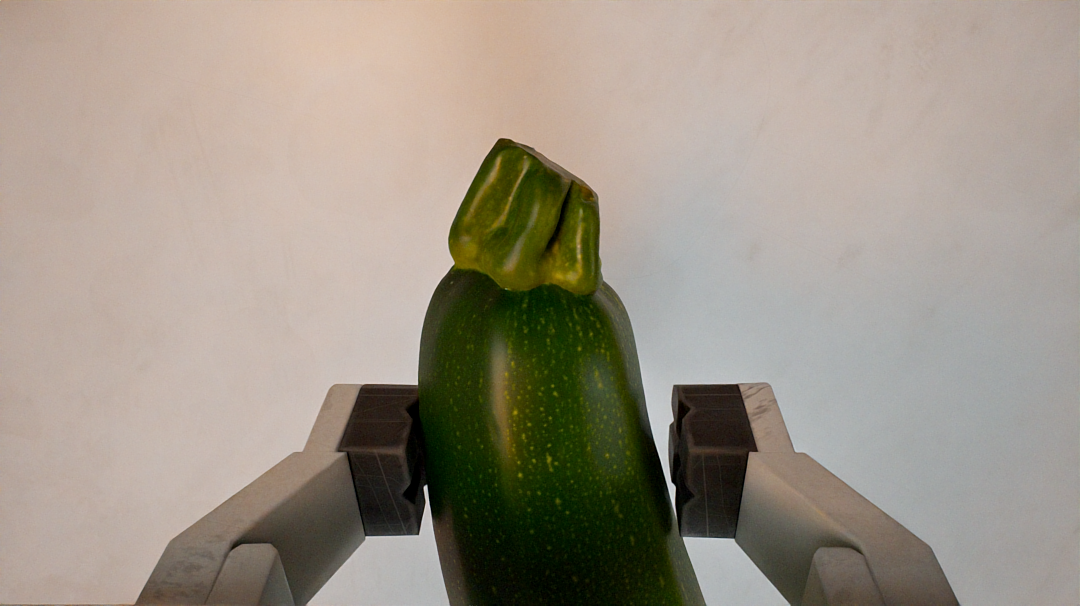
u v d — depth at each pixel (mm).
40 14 262
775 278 276
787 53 252
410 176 272
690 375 289
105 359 302
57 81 269
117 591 337
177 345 298
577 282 104
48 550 332
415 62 260
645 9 250
